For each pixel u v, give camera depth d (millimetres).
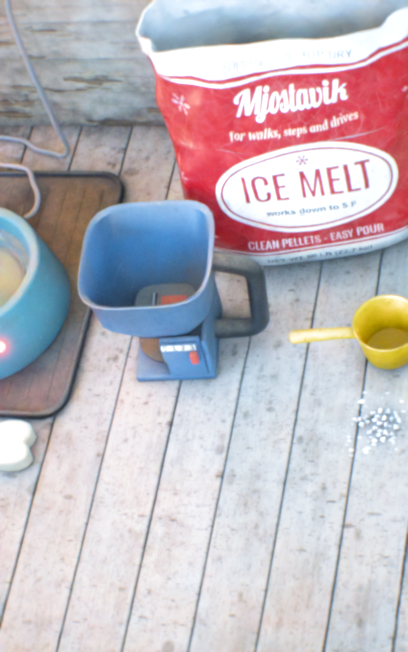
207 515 2014
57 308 2217
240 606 1929
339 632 1883
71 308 2247
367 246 2171
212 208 2113
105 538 2022
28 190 2399
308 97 1975
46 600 1984
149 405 2131
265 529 1987
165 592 1960
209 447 2074
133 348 2192
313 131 2001
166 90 2017
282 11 2082
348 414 2064
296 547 1963
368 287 2179
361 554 1940
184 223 2090
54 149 2449
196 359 2077
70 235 2329
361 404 2078
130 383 2158
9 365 2185
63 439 2125
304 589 1927
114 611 1957
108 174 2375
